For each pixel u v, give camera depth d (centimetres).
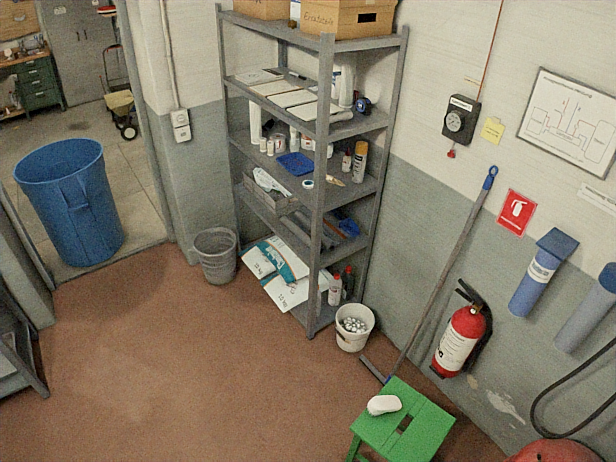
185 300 243.3
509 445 168.6
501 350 154.9
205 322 230.6
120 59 451.2
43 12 414.4
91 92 511.8
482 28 112.3
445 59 128.2
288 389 198.8
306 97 169.9
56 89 469.9
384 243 197.7
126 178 355.8
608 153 93.7
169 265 267.3
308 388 199.7
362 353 217.9
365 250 214.7
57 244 246.5
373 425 141.8
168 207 265.3
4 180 350.5
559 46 95.0
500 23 106.7
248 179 226.9
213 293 249.1
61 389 188.1
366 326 222.5
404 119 155.3
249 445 174.4
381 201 187.7
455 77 127.9
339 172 186.1
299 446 175.2
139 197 331.5
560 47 94.9
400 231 184.0
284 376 204.8
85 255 252.7
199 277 259.6
